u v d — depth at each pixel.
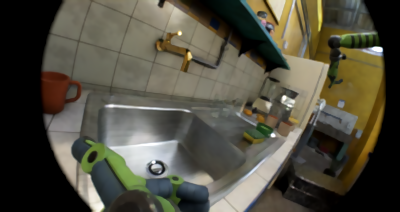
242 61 1.026
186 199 0.080
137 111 0.441
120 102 0.416
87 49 0.365
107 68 0.433
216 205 0.191
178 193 0.080
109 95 0.390
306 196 1.115
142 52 0.508
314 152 3.029
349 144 2.724
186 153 0.545
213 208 0.184
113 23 0.396
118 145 0.413
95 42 0.376
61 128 0.191
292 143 0.658
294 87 1.235
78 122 0.235
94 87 0.418
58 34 0.283
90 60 0.383
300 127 1.193
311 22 2.423
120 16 0.404
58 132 0.178
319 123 3.407
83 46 0.352
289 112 0.859
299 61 1.301
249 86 1.253
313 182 1.108
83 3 0.305
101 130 0.348
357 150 1.460
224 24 0.778
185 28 0.603
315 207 1.048
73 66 0.347
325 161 2.589
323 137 3.546
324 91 3.820
